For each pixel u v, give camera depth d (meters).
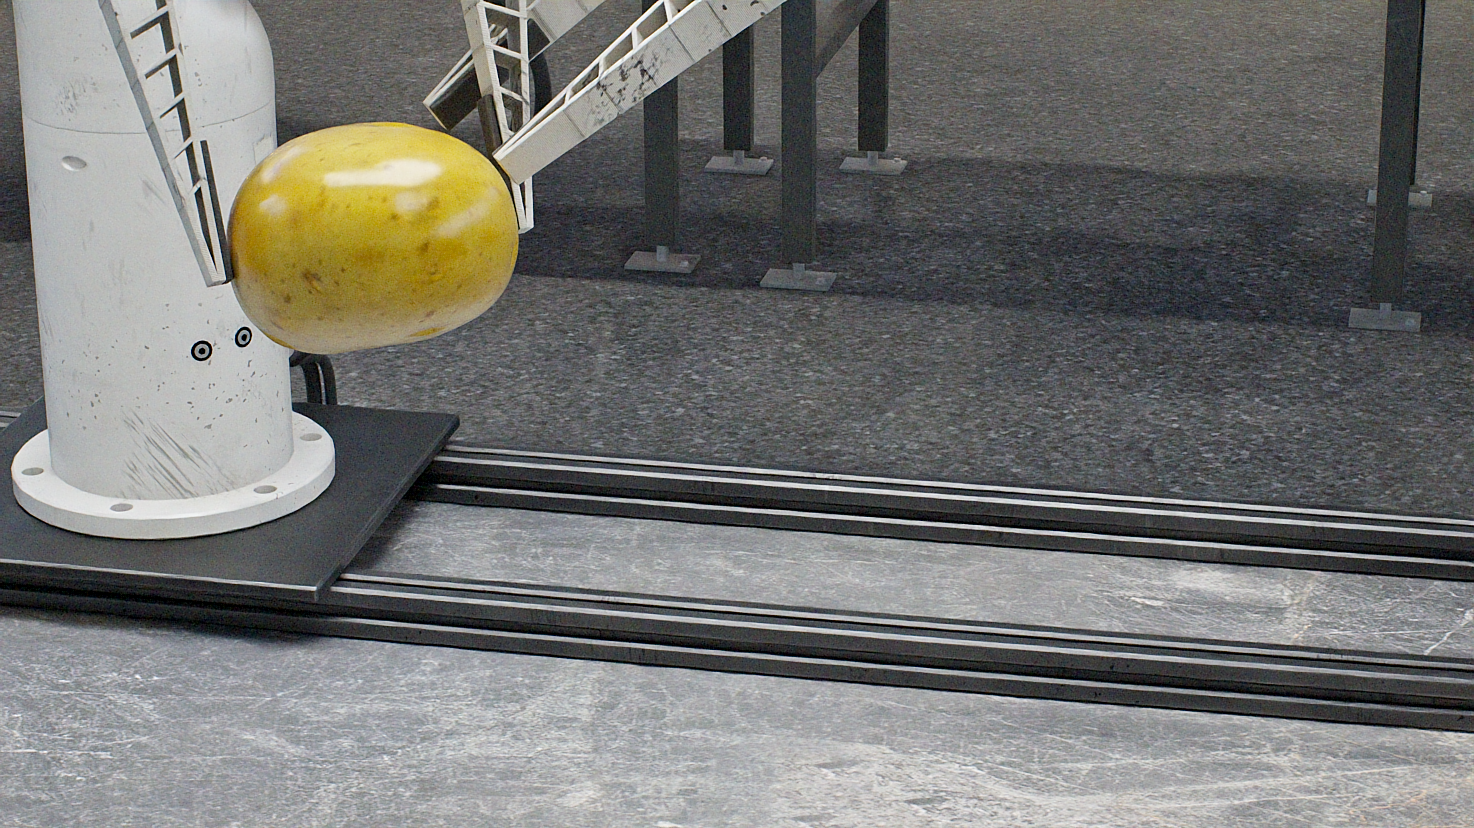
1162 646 1.148
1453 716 1.120
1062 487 1.282
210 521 1.225
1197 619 1.214
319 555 1.209
